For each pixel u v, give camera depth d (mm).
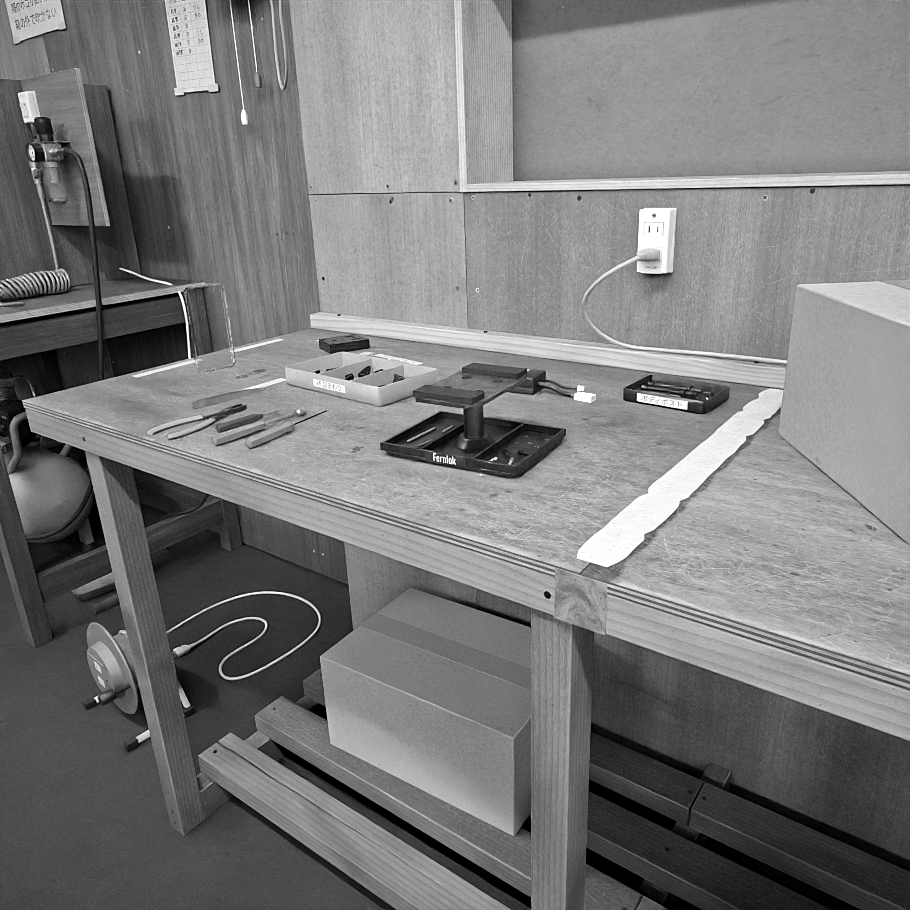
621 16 1159
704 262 1060
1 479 1685
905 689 463
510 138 1325
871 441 655
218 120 1782
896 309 650
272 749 1425
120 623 1914
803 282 991
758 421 899
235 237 1876
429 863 1103
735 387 1036
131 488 1083
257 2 1596
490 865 1120
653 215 1058
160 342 2228
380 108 1311
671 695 1328
